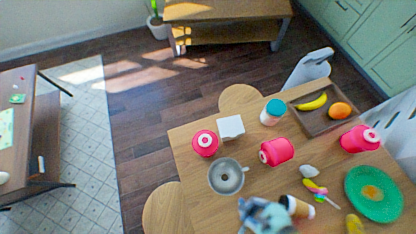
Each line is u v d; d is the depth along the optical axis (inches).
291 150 24.20
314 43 78.03
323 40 78.73
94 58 76.05
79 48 79.05
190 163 27.04
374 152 27.31
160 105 65.75
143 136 60.59
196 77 71.05
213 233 23.11
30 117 45.41
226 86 68.93
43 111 58.49
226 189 24.20
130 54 77.00
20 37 71.91
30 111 46.07
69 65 74.58
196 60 74.91
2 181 37.91
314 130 28.82
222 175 26.21
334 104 28.64
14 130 43.75
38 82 70.99
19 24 68.04
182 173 26.43
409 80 54.29
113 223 49.40
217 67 73.09
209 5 63.19
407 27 50.71
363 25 61.65
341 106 27.64
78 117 63.90
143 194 52.70
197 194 25.15
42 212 50.88
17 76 51.06
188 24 75.31
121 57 76.33
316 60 39.05
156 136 60.51
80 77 71.74
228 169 25.59
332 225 23.27
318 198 23.94
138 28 84.09
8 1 61.28
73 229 48.94
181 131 29.32
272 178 25.92
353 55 68.15
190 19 60.19
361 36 63.44
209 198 24.90
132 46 79.05
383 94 65.18
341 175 25.94
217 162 24.98
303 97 31.18
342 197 24.68
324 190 24.27
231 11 61.56
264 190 25.24
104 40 80.98
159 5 80.43
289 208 22.01
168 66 73.74
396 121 37.82
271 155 24.03
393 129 36.29
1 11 62.90
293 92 32.25
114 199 52.04
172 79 70.82
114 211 50.69
